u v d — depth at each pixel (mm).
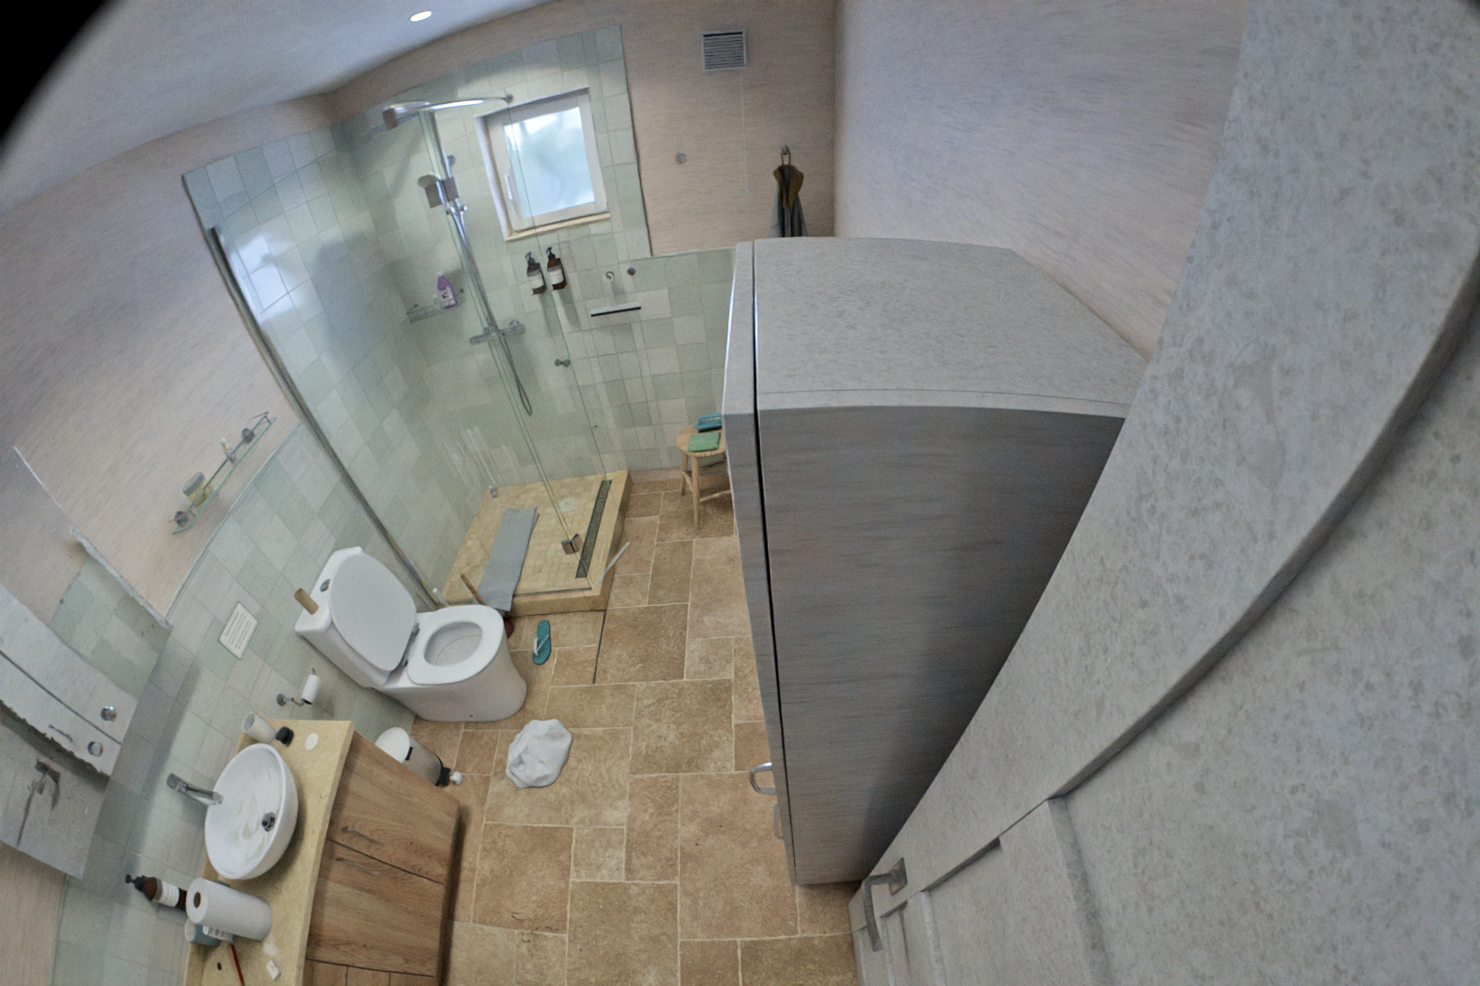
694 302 2115
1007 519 345
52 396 344
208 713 954
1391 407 75
